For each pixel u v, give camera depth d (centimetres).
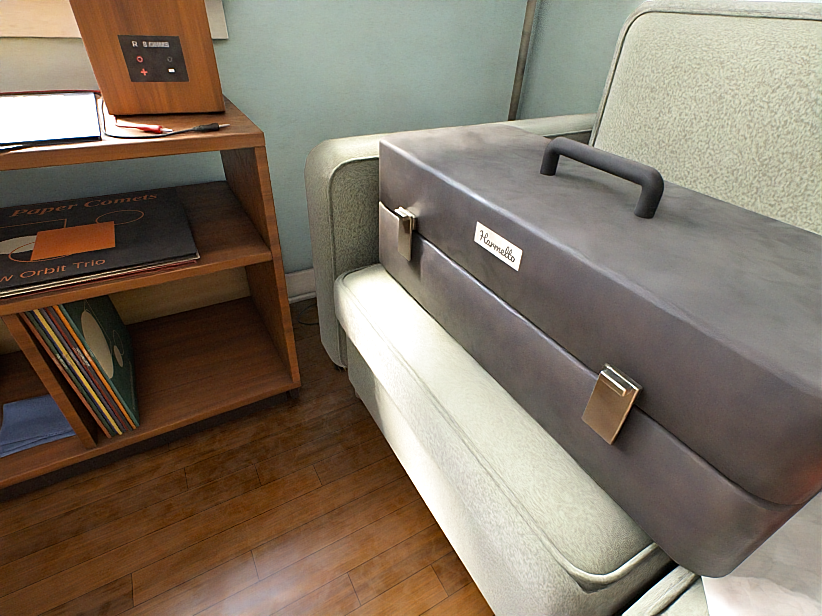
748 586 35.1
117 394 79.8
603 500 40.4
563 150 47.1
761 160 61.1
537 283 40.0
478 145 59.3
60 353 71.0
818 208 57.7
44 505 81.2
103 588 70.7
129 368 93.7
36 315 66.3
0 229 75.1
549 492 41.1
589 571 37.0
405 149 56.2
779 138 58.7
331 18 102.3
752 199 63.3
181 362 100.6
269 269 83.9
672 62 67.5
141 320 111.8
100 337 80.9
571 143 46.4
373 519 81.7
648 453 34.2
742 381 26.6
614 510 39.9
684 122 68.0
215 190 98.9
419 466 67.0
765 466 26.9
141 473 87.2
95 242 73.0
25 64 81.7
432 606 70.5
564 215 41.1
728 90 61.9
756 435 26.8
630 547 38.3
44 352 69.7
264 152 67.8
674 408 31.2
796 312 29.4
